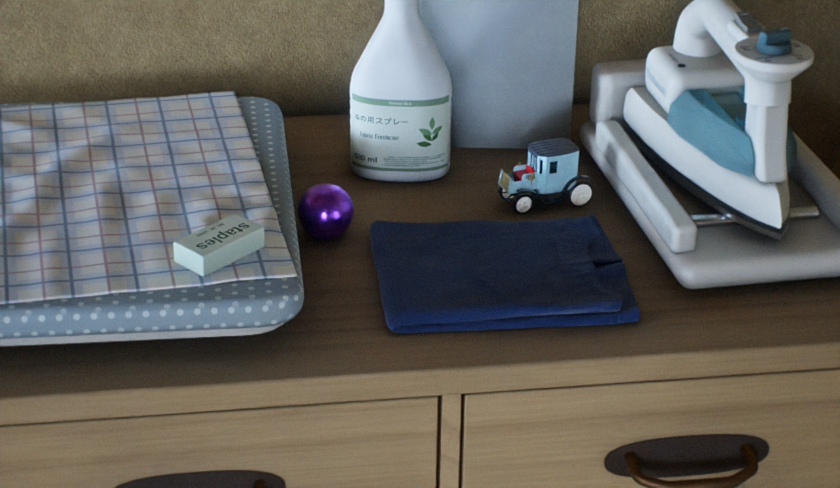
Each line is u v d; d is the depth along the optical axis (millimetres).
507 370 1206
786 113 1294
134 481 1203
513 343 1231
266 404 1189
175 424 1189
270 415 1198
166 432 1191
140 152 1389
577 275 1301
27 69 1533
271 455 1212
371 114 1429
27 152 1386
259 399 1186
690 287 1290
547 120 1508
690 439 1260
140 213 1295
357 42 1569
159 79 1556
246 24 1546
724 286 1310
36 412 1164
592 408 1236
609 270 1309
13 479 1189
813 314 1275
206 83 1564
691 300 1290
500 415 1227
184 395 1176
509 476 1251
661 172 1422
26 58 1528
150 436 1190
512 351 1221
